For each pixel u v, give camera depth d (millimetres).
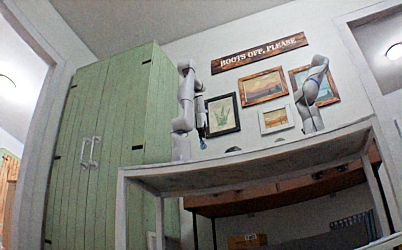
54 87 2324
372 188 1040
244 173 1173
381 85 4313
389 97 4499
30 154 1727
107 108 2089
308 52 2429
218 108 2347
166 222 1585
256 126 2123
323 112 2003
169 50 3085
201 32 3102
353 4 2614
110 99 2148
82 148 1799
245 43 2764
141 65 2299
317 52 2394
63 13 2705
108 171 1668
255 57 2578
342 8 2631
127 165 1663
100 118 2039
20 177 1576
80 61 2879
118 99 2116
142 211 1412
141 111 1951
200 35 3073
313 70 1472
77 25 2843
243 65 2579
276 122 2079
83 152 1850
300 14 2773
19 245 1128
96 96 2235
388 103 4433
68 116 2188
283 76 2330
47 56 2382
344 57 2258
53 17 2594
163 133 2069
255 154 995
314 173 1314
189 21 2991
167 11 2870
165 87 2382
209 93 2499
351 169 1276
